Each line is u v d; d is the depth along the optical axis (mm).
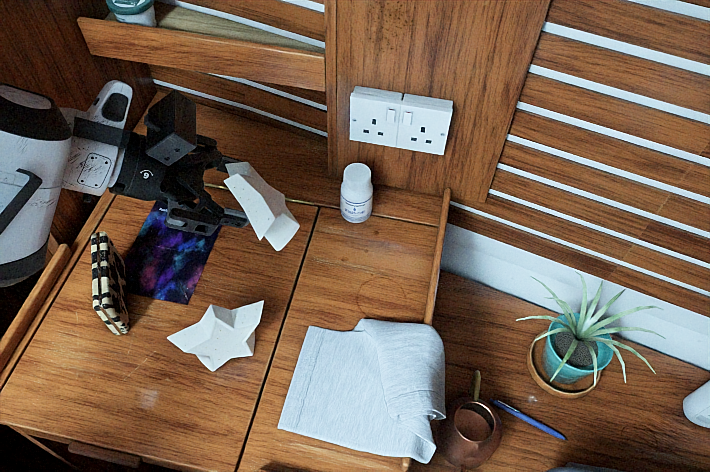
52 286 876
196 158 712
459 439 875
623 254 951
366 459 737
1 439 1479
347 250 924
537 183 913
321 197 986
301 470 728
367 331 818
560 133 822
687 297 963
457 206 1046
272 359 816
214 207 694
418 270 904
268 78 863
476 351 1052
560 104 786
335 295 875
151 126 604
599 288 982
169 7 944
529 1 680
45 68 811
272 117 1080
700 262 901
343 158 970
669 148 773
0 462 1385
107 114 615
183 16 930
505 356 1047
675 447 958
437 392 779
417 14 725
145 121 599
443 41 748
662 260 924
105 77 958
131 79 1039
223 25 918
